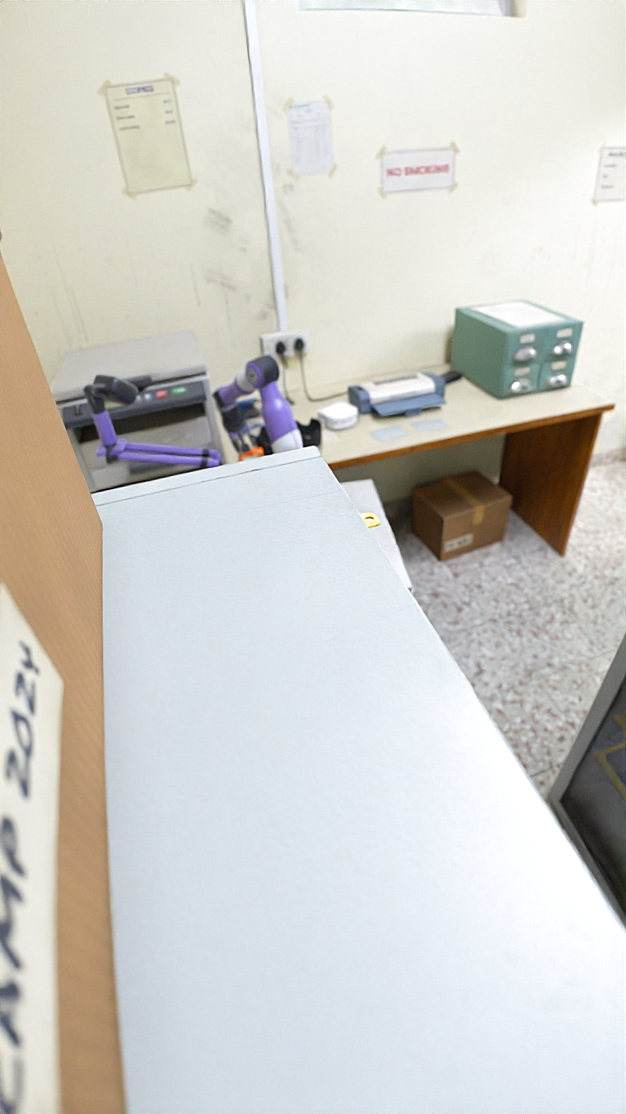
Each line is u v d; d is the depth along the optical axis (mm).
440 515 2179
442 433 1669
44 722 169
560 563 2244
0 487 187
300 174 1615
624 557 2243
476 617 2032
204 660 273
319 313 1906
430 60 1516
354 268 1846
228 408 1269
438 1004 152
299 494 394
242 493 401
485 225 1889
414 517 2429
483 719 234
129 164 1460
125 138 1418
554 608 2037
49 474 262
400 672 258
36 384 279
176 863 193
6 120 1303
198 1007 155
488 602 2092
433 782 212
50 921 129
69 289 1608
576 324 1755
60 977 125
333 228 1744
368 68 1487
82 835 173
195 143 1480
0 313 238
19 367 252
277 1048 146
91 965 145
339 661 266
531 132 1731
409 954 164
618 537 2355
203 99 1419
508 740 1607
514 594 2116
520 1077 135
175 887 186
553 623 1976
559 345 1770
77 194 1465
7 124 1309
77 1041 121
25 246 1499
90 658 250
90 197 1480
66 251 1544
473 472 2421
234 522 371
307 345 1933
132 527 375
